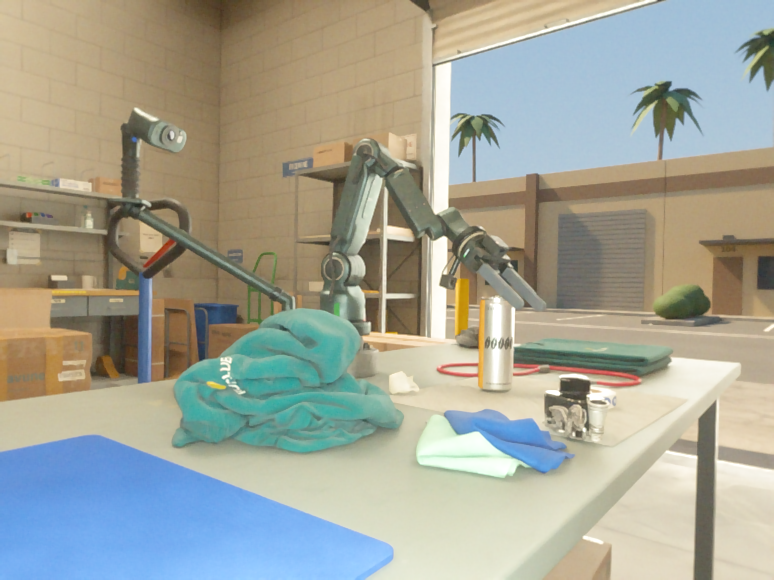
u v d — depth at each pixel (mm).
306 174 4401
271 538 362
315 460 537
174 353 5229
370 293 3829
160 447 570
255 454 553
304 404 573
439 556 350
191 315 4975
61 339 2116
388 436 628
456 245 949
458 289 4613
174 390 574
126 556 334
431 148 4030
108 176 4871
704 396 913
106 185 4532
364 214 1055
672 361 1347
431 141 4029
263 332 627
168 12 5276
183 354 5129
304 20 4938
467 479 492
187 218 1379
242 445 582
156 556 335
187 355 4970
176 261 5409
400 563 341
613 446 604
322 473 501
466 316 4611
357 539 363
